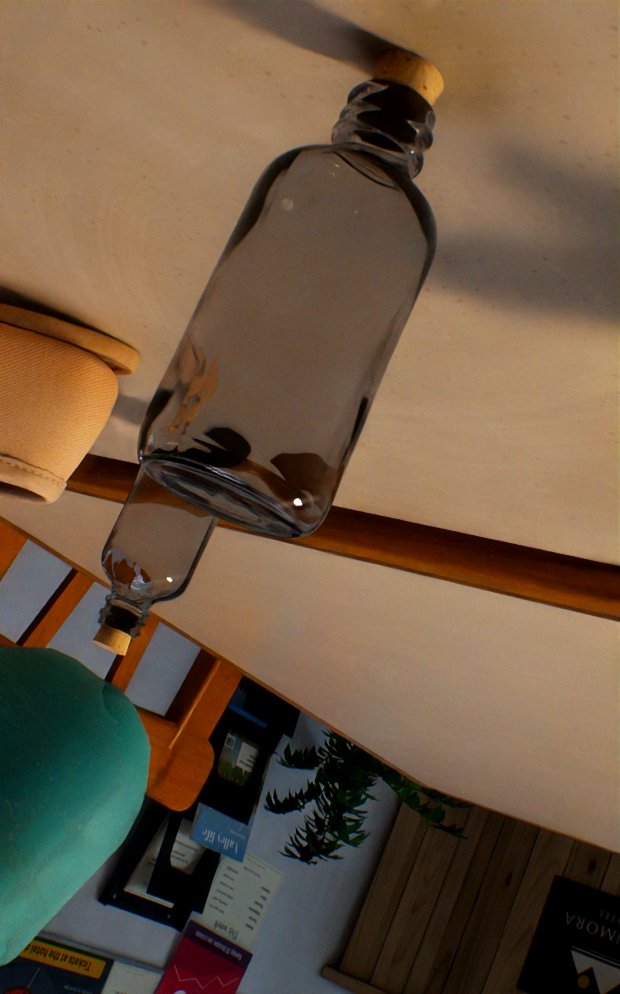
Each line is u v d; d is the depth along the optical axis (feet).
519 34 0.909
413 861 14.745
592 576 1.897
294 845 12.537
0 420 1.738
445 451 1.707
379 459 1.838
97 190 1.403
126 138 1.271
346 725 4.130
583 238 1.114
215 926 13.073
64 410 1.752
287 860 13.823
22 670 0.467
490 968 13.832
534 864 14.068
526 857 14.149
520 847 14.226
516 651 2.350
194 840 11.875
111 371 1.802
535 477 1.665
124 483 2.426
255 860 13.395
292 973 14.186
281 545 2.319
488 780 4.001
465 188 1.115
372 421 1.712
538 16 0.885
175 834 11.965
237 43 1.052
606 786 3.270
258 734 12.757
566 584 1.914
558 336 1.293
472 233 1.178
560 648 2.208
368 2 0.941
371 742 4.266
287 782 13.627
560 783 3.510
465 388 1.497
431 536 2.056
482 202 1.124
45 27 1.144
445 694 2.995
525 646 2.291
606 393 1.366
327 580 2.425
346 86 1.047
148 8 1.057
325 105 1.084
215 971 13.109
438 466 1.769
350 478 1.969
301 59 1.038
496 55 0.939
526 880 14.037
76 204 1.457
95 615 11.280
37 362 1.750
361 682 3.293
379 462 1.850
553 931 13.638
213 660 4.721
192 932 12.758
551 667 2.356
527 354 1.356
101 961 11.890
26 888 0.438
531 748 3.196
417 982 14.140
